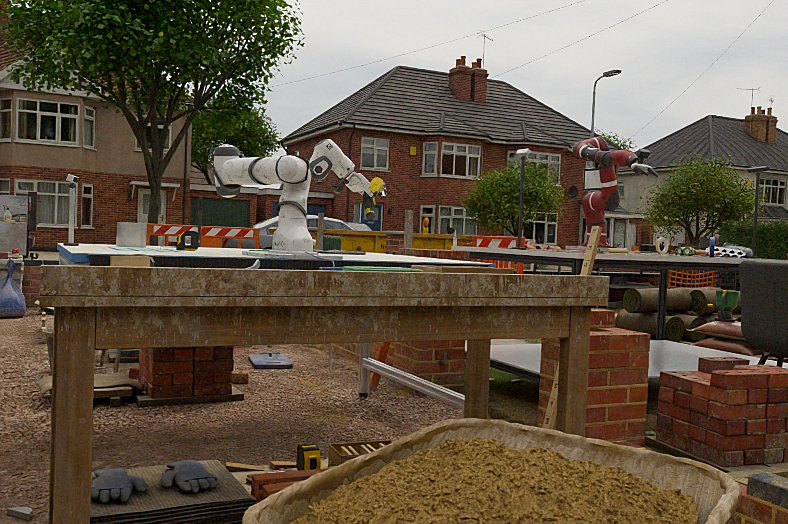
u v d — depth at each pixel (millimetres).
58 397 1507
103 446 3198
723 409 3136
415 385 3784
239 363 5336
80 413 1526
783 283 3651
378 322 1805
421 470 1375
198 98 17558
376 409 4085
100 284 1504
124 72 15224
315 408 4072
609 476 1316
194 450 3195
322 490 1335
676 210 24725
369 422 3792
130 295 1530
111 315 1545
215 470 1976
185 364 4019
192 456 3110
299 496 1289
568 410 2059
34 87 17018
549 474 1288
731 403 3128
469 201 27851
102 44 14766
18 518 2378
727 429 3126
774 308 3714
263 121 49213
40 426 3445
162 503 1724
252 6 16330
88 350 1526
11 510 2395
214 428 3560
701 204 24875
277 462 2240
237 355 5675
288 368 5192
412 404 4227
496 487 1225
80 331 1518
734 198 24966
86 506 1539
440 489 1231
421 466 1389
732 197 23474
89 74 14975
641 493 1263
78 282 1487
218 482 1885
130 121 17500
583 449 1552
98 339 1537
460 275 1860
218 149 3091
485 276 1891
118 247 3344
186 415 3792
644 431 3212
